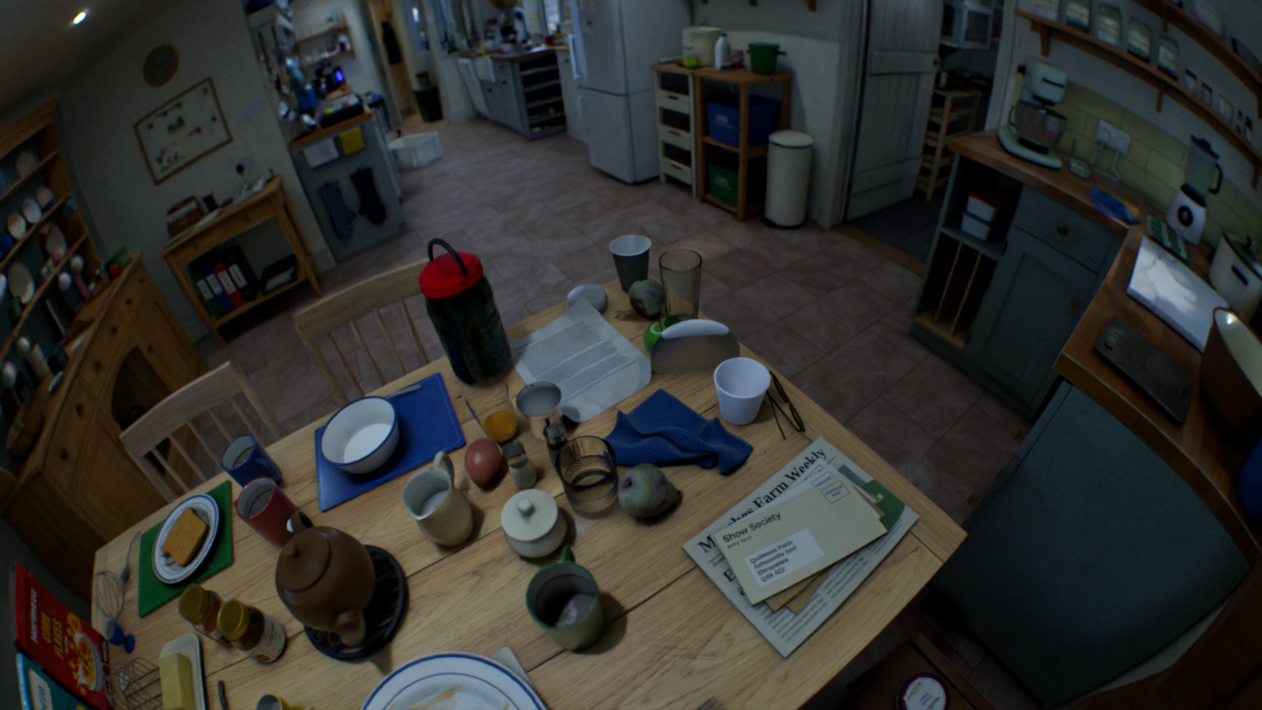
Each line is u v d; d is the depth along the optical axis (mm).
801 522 627
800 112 2516
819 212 2758
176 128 1865
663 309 1020
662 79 2962
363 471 731
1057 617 751
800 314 2182
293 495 739
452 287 739
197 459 1822
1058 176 1167
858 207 2774
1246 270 535
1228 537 341
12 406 716
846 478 666
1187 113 764
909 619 1175
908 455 1575
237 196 2143
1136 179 1129
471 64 4742
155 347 1786
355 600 515
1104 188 1132
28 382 850
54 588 756
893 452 1593
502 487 732
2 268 626
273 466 747
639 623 568
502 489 729
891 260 2476
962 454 1545
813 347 2015
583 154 4041
